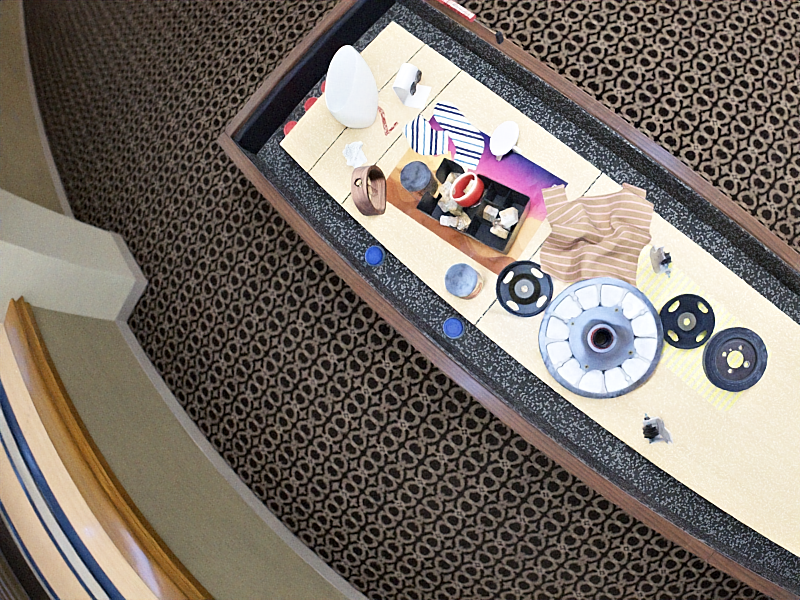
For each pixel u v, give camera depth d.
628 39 2.323
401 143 1.435
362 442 1.928
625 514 1.861
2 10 2.131
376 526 1.841
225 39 2.382
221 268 2.094
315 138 1.443
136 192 2.187
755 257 1.416
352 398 1.971
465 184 1.344
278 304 2.058
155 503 1.244
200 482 1.602
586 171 1.411
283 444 1.916
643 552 1.819
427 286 1.434
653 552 1.818
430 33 1.617
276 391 1.970
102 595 1.497
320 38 1.479
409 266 1.356
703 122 2.228
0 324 1.973
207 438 1.905
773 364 1.289
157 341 2.007
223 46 2.372
